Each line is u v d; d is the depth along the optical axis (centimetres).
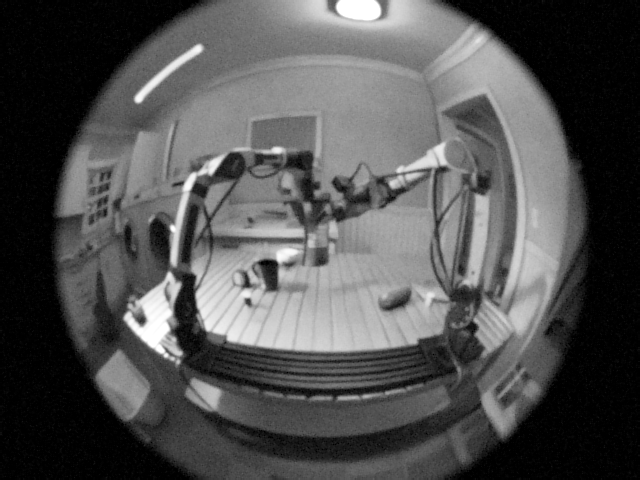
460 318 27.6
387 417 56.3
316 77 145.9
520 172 49.8
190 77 94.0
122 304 117.4
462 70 47.8
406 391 28.2
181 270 29.3
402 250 188.0
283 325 51.9
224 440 32.2
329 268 98.1
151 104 83.8
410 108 151.6
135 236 110.9
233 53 85.7
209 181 31.8
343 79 146.0
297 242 129.3
